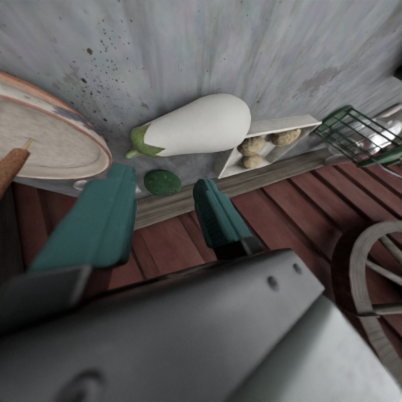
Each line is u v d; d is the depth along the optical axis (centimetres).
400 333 31.2
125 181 5.4
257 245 5.4
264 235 37.4
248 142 21.5
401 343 31.7
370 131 32.7
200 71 11.1
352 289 28.0
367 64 17.7
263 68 12.9
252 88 14.6
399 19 13.2
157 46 8.7
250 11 8.8
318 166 51.0
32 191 33.3
